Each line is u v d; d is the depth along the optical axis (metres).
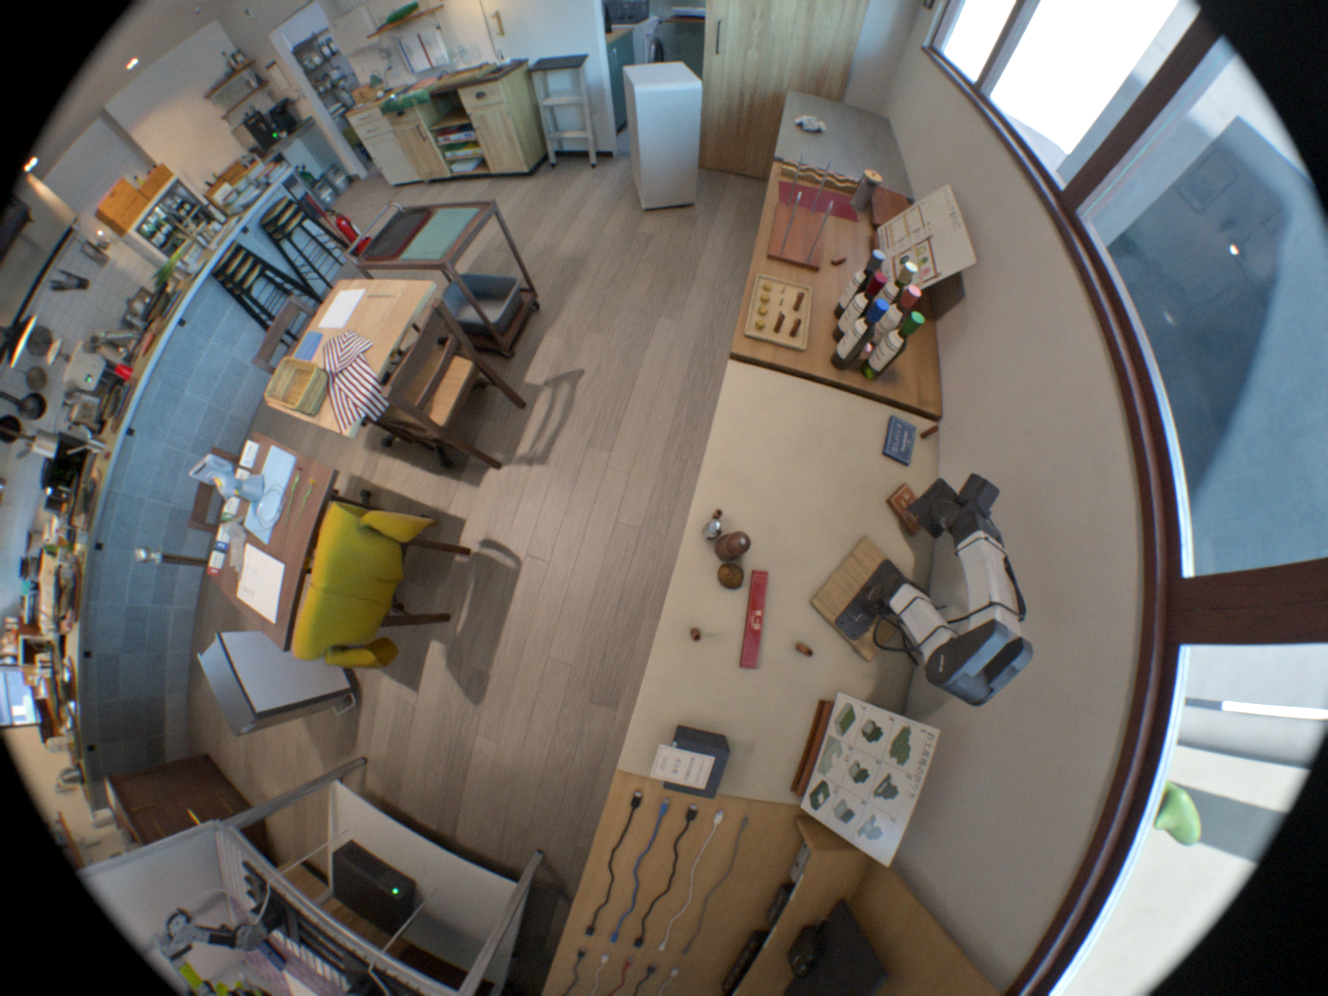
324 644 0.733
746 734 0.661
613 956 0.482
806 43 1.214
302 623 0.686
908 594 0.552
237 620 1.408
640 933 0.512
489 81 1.496
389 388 0.890
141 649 0.895
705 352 1.808
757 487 0.810
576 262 2.019
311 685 1.072
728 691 0.689
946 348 0.860
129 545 0.900
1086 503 0.364
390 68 1.483
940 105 0.817
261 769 1.128
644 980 0.446
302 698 0.986
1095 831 0.145
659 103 1.406
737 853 0.587
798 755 0.641
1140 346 0.282
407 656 1.405
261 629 0.761
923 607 0.499
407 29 1.213
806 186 1.105
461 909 0.845
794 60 1.340
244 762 1.121
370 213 2.414
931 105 0.884
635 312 1.890
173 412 1.170
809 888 0.448
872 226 1.046
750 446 0.838
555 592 1.495
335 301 1.121
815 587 0.745
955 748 0.465
